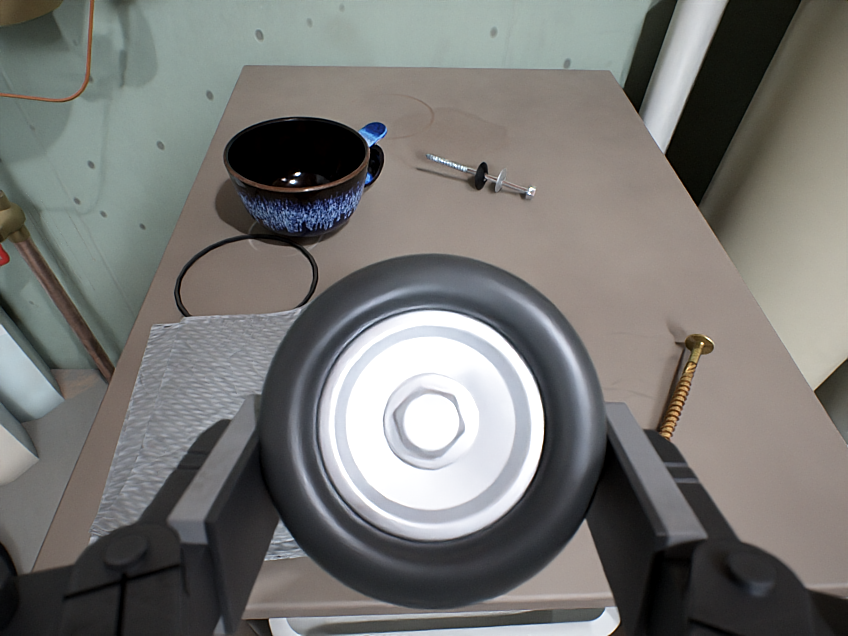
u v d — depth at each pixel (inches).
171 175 29.81
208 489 3.08
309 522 3.39
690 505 3.19
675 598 2.67
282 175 17.36
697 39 22.17
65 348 40.56
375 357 3.88
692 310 14.95
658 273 15.93
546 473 3.47
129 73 25.57
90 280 35.46
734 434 12.33
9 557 32.23
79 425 39.15
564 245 16.67
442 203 17.94
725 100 27.68
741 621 2.25
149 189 30.42
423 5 23.85
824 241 19.31
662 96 24.18
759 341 14.25
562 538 3.35
